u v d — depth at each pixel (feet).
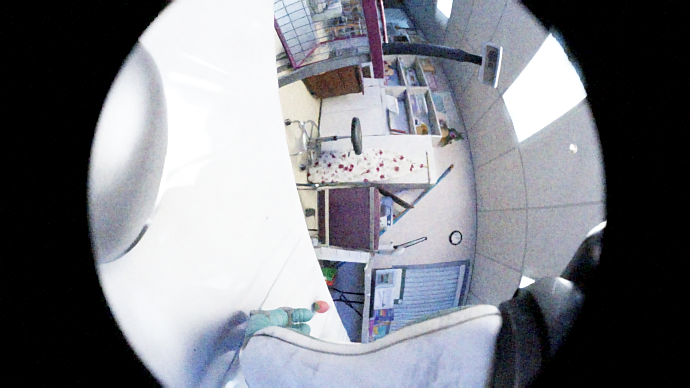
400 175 5.338
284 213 0.545
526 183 2.615
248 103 0.334
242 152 0.342
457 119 6.362
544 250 1.673
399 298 6.232
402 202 5.178
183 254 0.173
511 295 2.570
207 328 0.170
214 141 0.251
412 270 6.519
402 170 5.342
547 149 1.568
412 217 6.596
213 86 0.209
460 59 0.936
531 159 2.282
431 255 6.227
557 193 1.366
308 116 5.741
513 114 2.642
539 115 1.547
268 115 0.428
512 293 2.556
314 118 6.328
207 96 0.203
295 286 0.576
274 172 0.487
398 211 6.760
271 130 0.454
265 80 0.379
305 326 0.349
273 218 0.480
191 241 0.196
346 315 6.789
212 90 0.210
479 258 5.187
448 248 6.062
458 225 6.046
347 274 6.997
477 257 5.371
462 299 5.482
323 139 4.633
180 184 0.178
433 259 6.183
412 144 5.585
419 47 0.987
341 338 1.240
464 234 5.927
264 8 0.233
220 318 0.215
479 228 5.507
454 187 6.237
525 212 2.667
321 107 6.892
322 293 0.859
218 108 0.242
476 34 2.491
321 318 0.806
